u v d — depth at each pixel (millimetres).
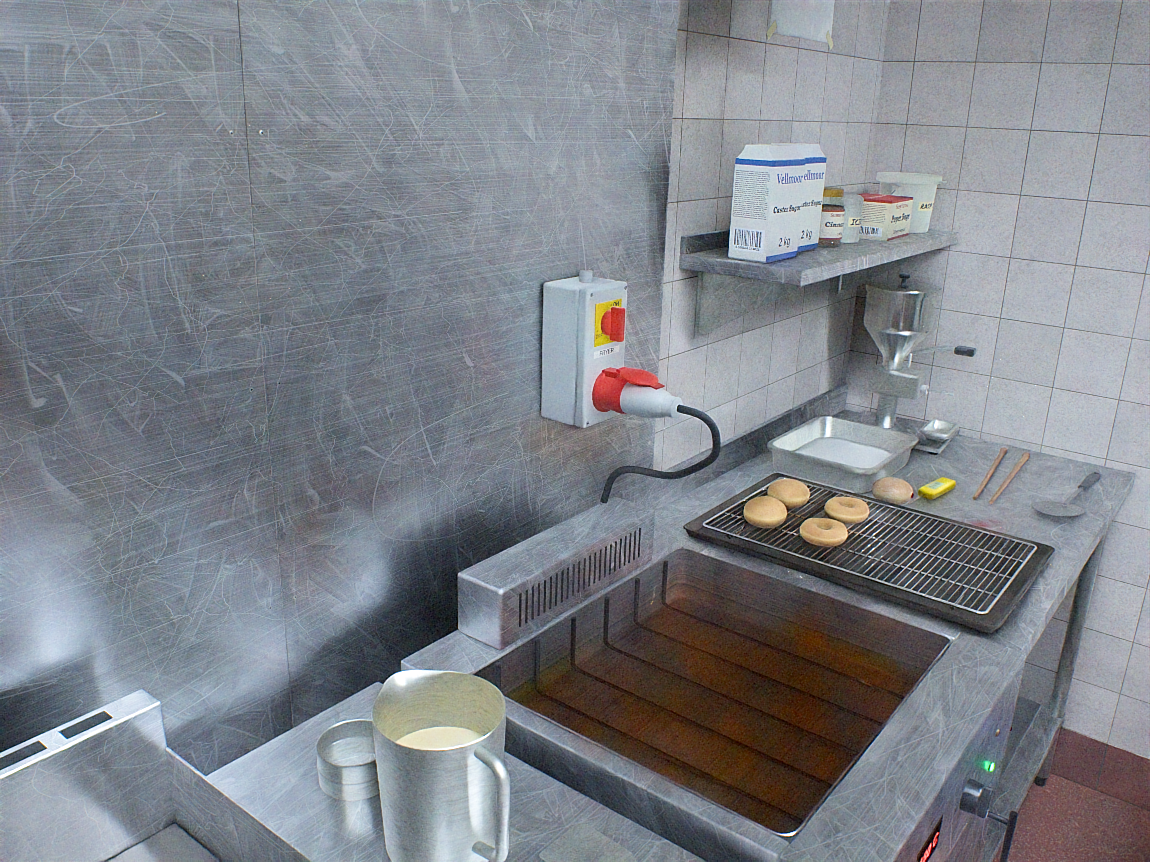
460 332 1438
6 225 910
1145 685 2402
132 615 1109
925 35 2360
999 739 1416
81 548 1042
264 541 1237
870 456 2282
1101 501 2105
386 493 1391
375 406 1337
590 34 1520
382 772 1002
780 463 2200
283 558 1268
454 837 1004
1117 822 2425
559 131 1513
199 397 1117
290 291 1184
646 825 1145
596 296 1526
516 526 1652
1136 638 2390
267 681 1292
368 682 1448
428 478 1453
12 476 966
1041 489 2165
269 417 1201
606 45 1557
